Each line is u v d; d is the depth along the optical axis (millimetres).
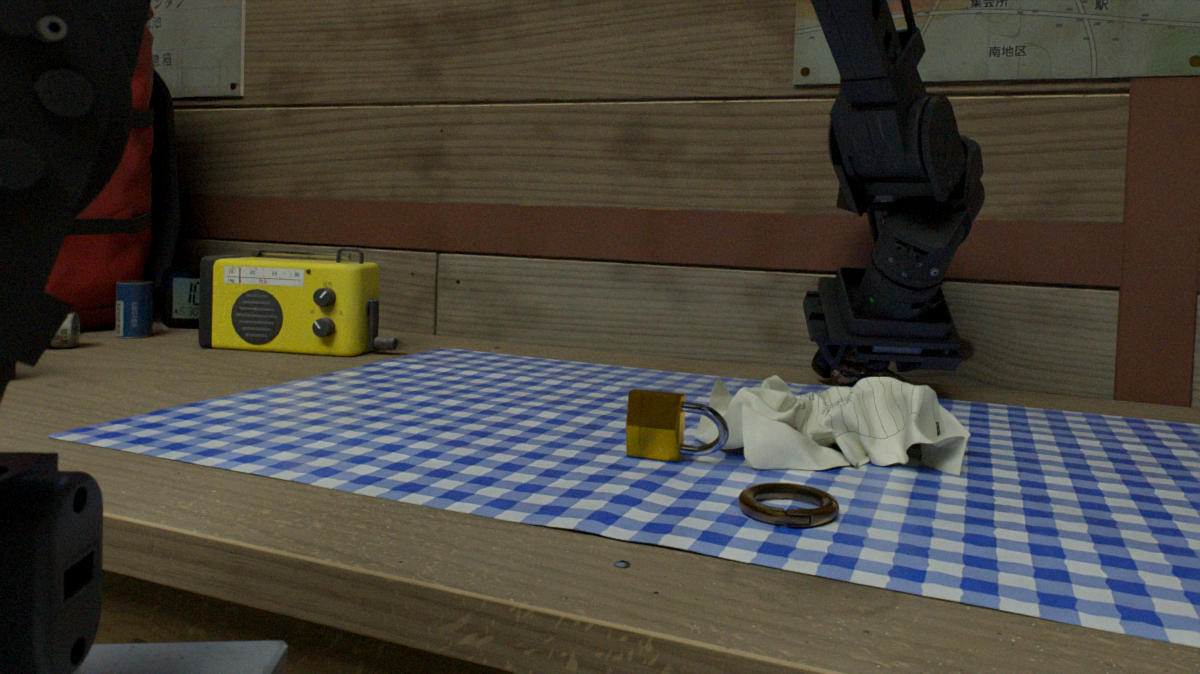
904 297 667
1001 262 807
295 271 851
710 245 908
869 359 706
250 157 1133
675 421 514
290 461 493
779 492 453
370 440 541
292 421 583
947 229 638
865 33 544
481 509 426
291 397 657
